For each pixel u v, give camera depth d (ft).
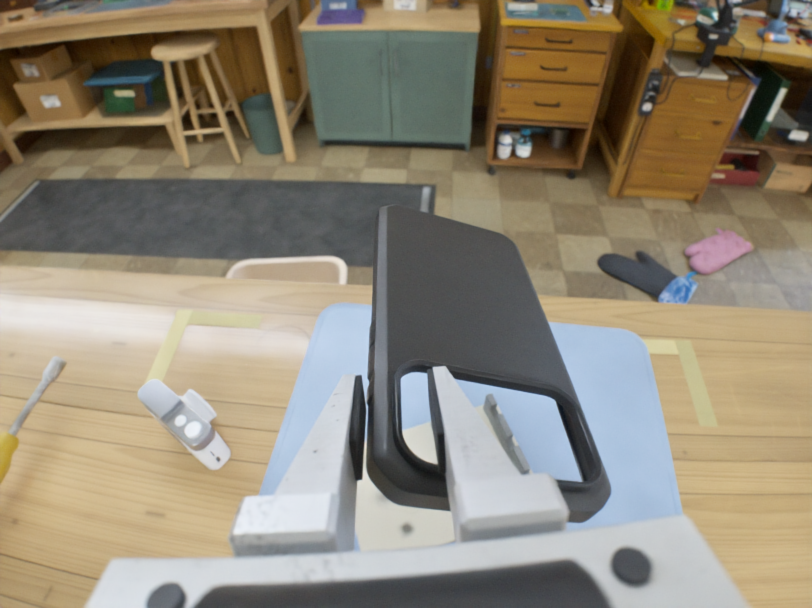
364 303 1.665
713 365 1.443
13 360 1.516
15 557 1.076
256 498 0.289
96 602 0.210
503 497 0.276
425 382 1.428
